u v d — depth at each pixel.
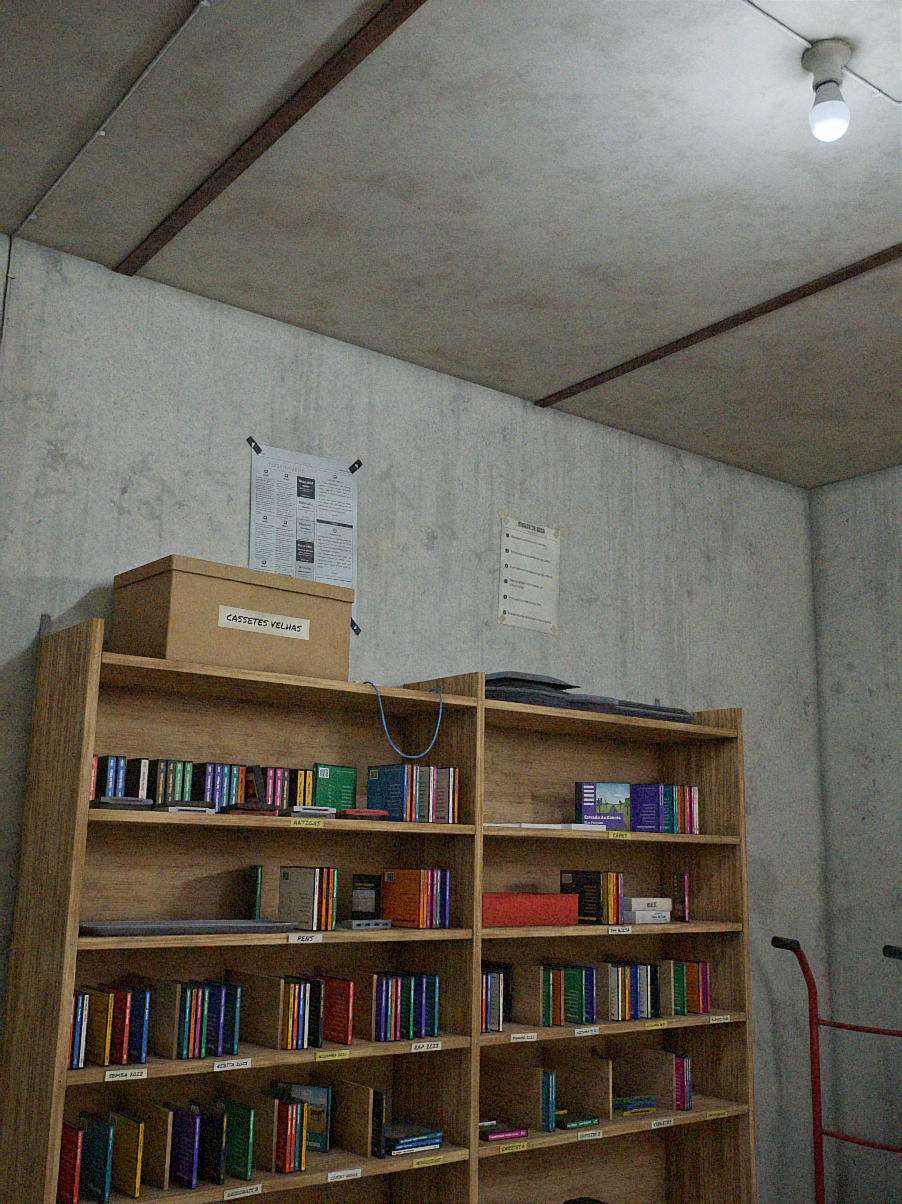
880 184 2.235
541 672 3.194
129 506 2.553
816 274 2.580
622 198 2.300
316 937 2.325
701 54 1.886
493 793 3.015
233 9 1.808
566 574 3.307
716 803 3.205
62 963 2.031
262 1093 2.358
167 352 2.666
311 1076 2.578
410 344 2.975
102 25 1.849
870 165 2.175
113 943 2.088
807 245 2.460
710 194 2.280
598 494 3.434
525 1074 2.703
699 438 3.590
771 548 3.886
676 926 2.934
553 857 3.102
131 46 1.896
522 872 3.031
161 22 1.840
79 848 2.074
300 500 2.815
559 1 1.777
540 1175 2.917
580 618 3.313
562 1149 2.970
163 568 2.286
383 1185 2.652
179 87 1.995
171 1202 2.078
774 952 3.585
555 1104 2.915
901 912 3.564
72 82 1.988
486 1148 2.490
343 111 2.050
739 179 2.228
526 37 1.856
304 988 2.332
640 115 2.044
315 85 1.970
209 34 1.865
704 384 3.184
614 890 2.869
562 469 3.362
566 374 3.138
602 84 1.964
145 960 2.407
